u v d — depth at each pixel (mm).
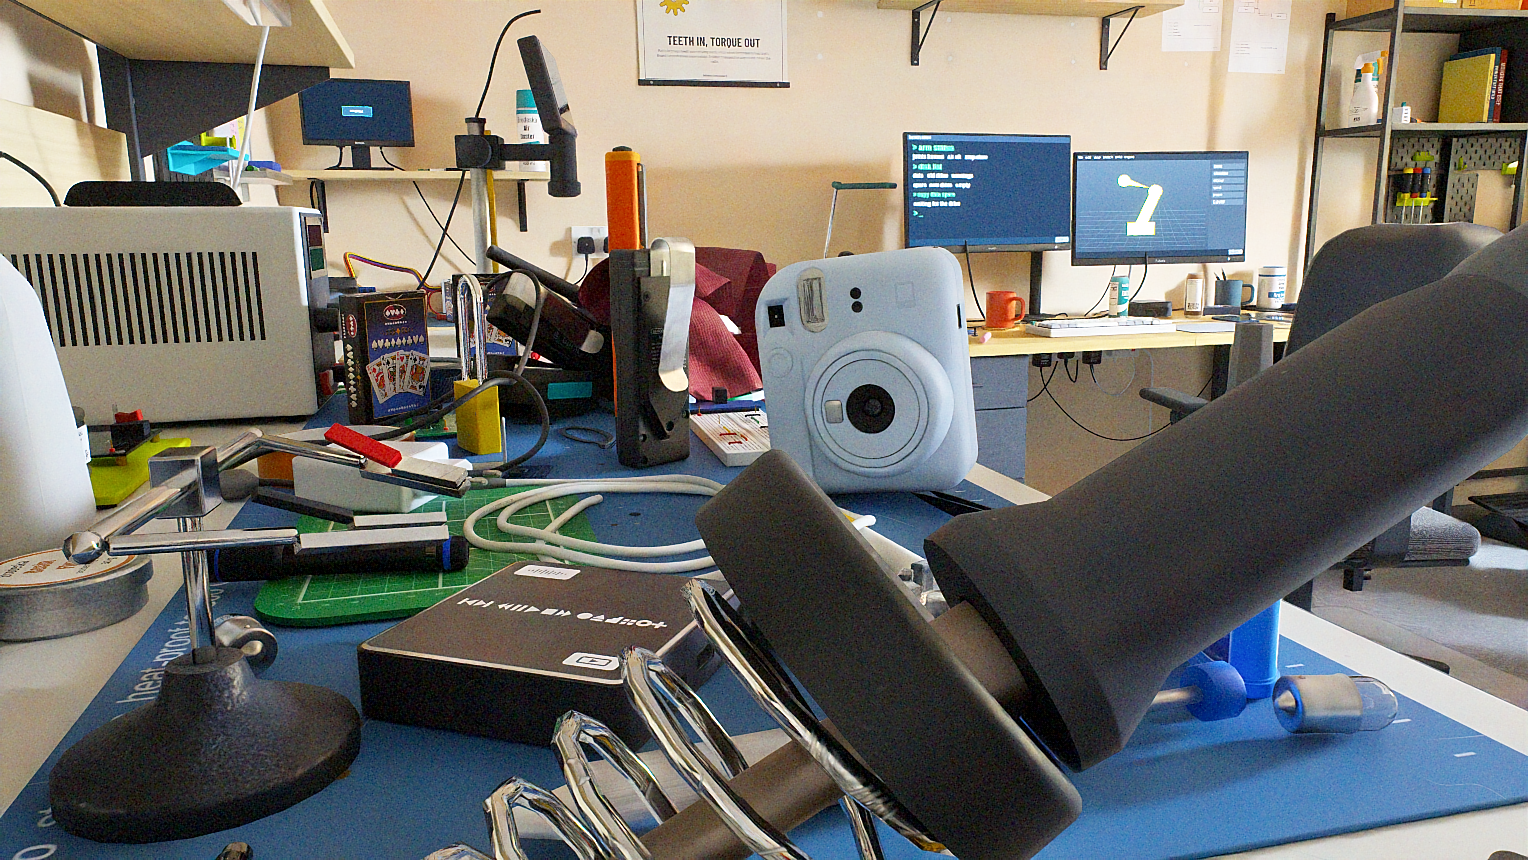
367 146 2716
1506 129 3403
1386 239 1938
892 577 116
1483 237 1952
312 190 2774
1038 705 97
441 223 2886
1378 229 1946
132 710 299
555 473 630
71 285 756
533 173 2750
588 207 2982
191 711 277
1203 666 305
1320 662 351
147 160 1607
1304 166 3583
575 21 2890
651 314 619
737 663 87
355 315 771
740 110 3049
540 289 786
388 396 800
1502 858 205
